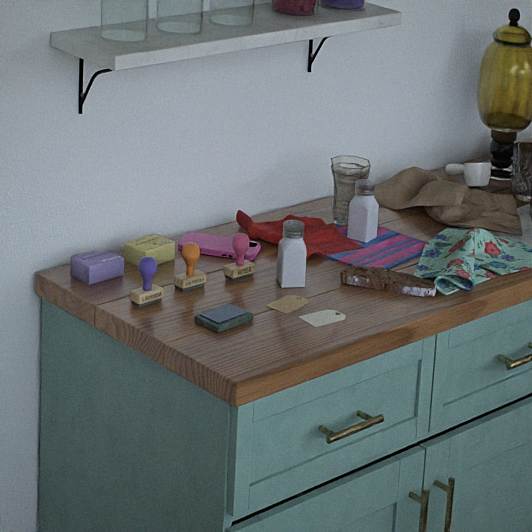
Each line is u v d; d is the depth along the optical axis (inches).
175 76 121.48
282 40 118.03
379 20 125.06
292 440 106.95
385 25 125.68
